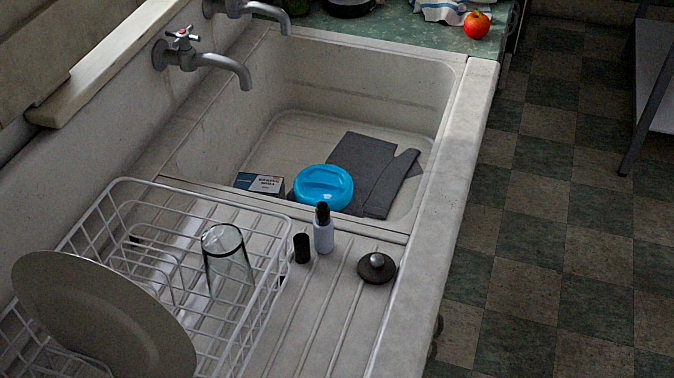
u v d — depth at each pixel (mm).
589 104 2763
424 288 954
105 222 957
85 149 1012
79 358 858
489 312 1999
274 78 1538
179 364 745
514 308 2009
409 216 1065
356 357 885
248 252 988
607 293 2048
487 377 1839
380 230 1046
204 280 982
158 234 1020
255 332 913
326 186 1192
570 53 3051
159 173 1144
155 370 761
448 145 1189
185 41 1109
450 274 2107
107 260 979
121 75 1062
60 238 1001
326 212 954
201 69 1330
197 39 1104
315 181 1193
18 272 731
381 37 1473
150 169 1146
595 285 2071
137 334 704
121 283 673
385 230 1046
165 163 1161
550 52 3059
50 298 710
